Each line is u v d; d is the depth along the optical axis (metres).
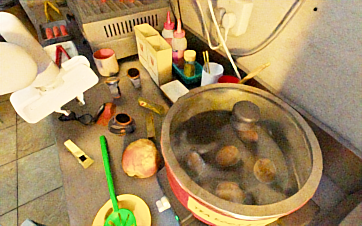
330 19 0.362
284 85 0.507
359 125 0.390
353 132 0.405
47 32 0.909
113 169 0.475
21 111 0.417
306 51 0.424
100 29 0.668
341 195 0.440
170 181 0.344
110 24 0.674
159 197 0.432
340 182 0.445
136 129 0.560
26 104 0.414
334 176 0.452
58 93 0.463
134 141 0.485
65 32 0.909
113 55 0.683
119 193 0.437
